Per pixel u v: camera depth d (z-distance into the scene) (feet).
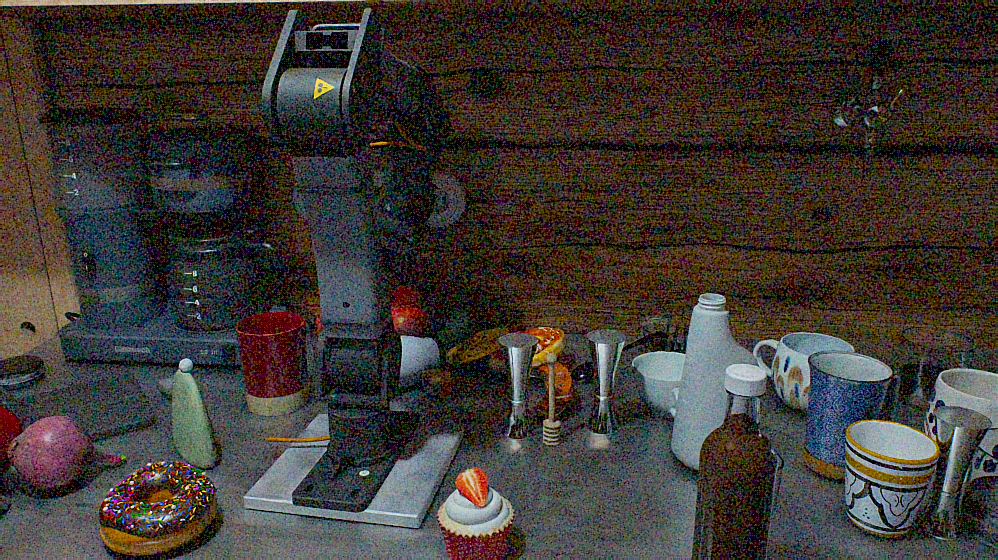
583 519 2.384
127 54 3.759
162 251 4.042
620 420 3.012
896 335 3.757
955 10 3.304
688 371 2.579
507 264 3.864
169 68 3.755
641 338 3.368
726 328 2.502
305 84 2.073
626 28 3.471
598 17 3.468
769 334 3.838
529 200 3.755
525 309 3.932
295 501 2.381
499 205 3.781
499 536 2.150
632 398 3.200
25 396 3.178
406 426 2.810
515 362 2.782
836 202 3.599
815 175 3.581
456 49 3.585
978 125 3.427
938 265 3.632
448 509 2.166
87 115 3.328
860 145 3.505
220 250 3.480
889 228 3.608
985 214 3.544
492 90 3.607
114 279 3.567
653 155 3.626
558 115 3.613
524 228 3.798
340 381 2.553
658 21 3.449
